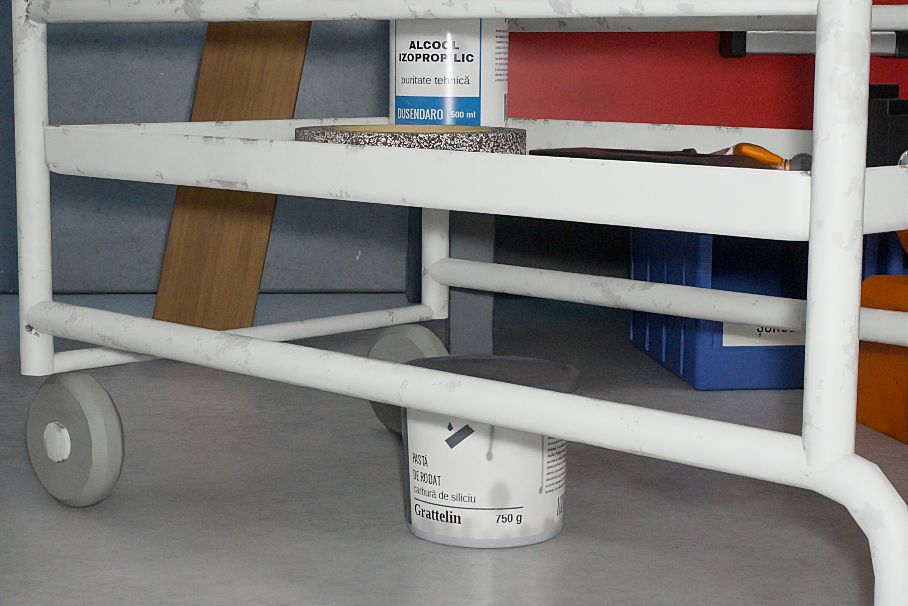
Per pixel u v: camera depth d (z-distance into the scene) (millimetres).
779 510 1046
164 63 1923
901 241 1256
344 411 1325
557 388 954
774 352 1419
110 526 998
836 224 630
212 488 1087
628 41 1351
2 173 1924
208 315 1532
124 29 1915
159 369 1494
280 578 902
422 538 975
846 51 622
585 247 1989
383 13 784
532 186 734
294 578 902
